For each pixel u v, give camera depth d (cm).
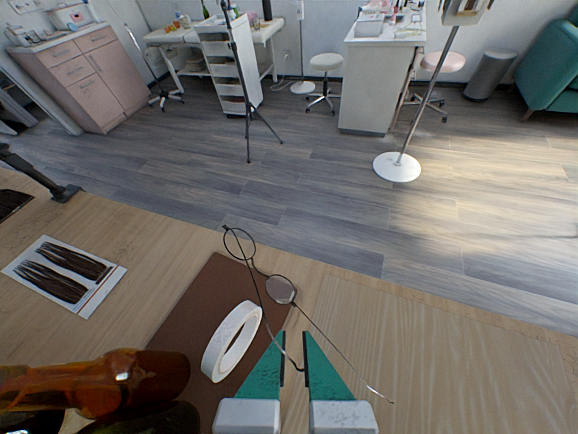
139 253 44.7
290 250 140.8
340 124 205.2
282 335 13.1
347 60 161.8
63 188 56.6
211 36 204.0
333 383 9.8
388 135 203.6
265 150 208.7
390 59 152.2
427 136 196.9
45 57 196.9
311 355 11.4
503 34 200.0
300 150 203.2
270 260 40.7
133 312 37.4
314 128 223.0
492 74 201.2
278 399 9.5
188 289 38.5
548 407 25.5
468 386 27.3
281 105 259.6
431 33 216.0
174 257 43.3
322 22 239.1
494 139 185.4
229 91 224.9
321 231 147.1
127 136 251.8
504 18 192.3
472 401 26.5
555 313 105.5
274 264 40.2
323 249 138.8
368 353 30.4
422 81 249.3
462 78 235.4
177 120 263.1
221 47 191.8
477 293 114.3
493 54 193.9
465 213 144.3
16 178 65.7
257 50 286.1
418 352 29.9
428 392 27.4
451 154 179.6
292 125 230.6
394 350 30.3
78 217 52.9
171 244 45.2
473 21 95.2
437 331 31.2
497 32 200.3
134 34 296.9
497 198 148.9
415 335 31.2
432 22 209.7
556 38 169.8
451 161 174.8
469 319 31.7
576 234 128.1
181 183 191.8
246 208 166.4
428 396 27.1
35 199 58.7
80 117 247.6
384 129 194.1
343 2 220.4
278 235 148.7
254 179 185.4
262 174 188.2
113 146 241.4
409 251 132.2
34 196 59.6
